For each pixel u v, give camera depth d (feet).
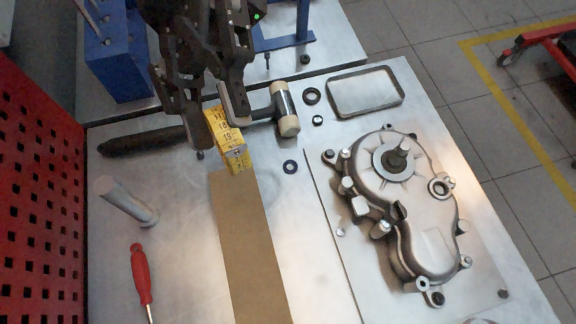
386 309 1.337
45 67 1.722
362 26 6.279
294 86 1.890
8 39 1.245
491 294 1.364
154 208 1.515
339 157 1.451
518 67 5.823
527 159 4.993
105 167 1.653
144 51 2.006
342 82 1.899
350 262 1.421
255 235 1.384
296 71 2.026
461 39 6.129
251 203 1.448
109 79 1.726
